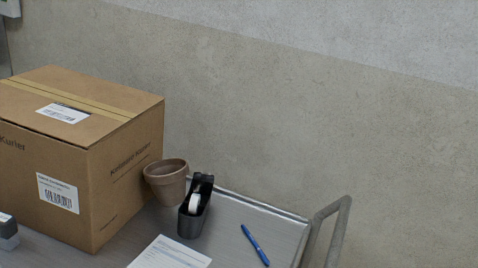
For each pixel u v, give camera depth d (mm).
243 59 1003
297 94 988
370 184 1016
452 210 962
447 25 803
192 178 1059
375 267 1117
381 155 972
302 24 911
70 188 799
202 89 1087
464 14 784
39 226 897
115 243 912
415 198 985
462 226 970
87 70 1214
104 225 875
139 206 1014
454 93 851
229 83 1047
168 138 1206
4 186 880
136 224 976
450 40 812
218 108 1093
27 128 813
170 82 1117
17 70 1330
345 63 912
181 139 1188
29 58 1286
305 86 971
